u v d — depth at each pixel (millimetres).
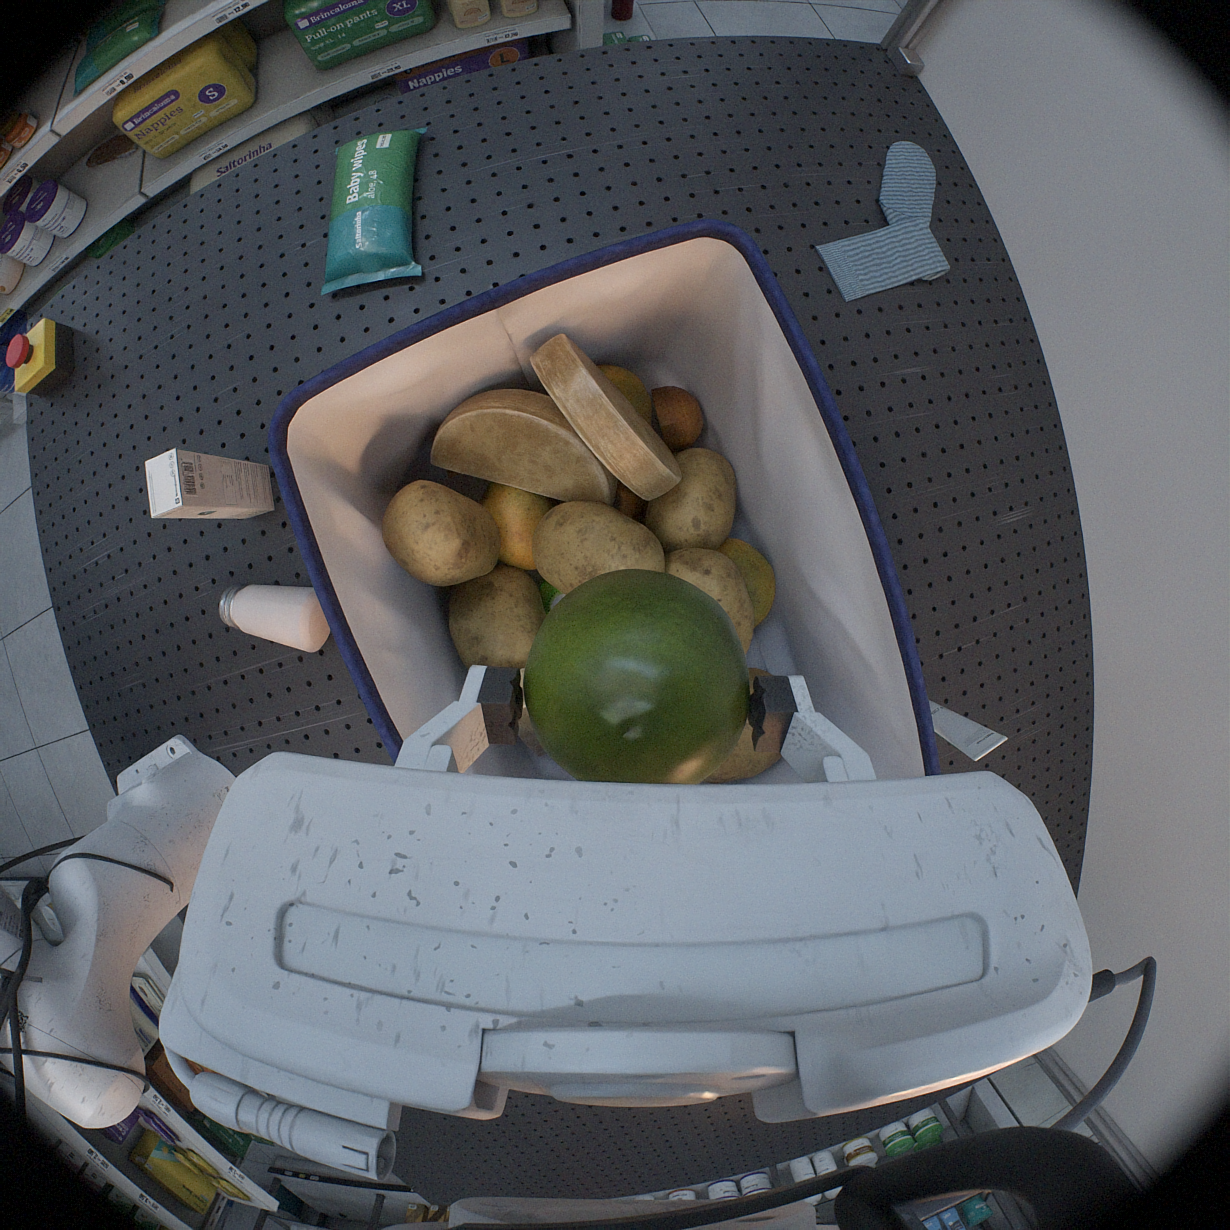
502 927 92
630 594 153
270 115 633
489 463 381
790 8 1038
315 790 112
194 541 460
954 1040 62
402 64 649
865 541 269
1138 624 442
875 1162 1330
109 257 404
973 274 464
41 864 1264
